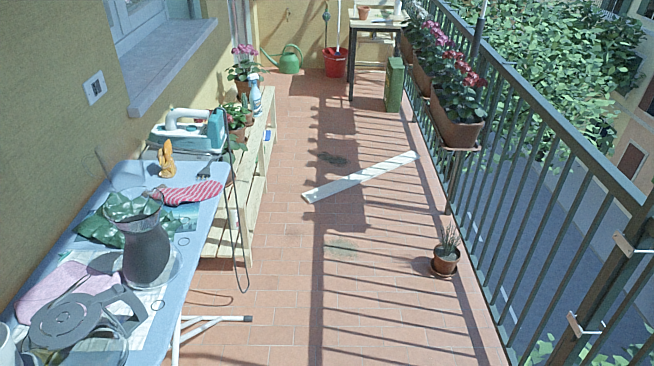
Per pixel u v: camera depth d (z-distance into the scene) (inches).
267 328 73.37
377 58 178.38
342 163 118.42
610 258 43.34
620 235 40.34
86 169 48.73
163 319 34.67
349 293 80.31
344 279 83.16
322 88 162.54
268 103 108.89
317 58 178.12
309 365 67.93
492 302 72.98
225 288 80.37
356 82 168.72
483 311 77.83
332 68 168.83
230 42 121.34
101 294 30.00
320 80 169.27
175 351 47.64
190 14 96.90
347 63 165.03
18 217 37.96
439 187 110.23
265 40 173.47
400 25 137.00
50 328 27.44
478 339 72.89
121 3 75.32
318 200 104.00
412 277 84.16
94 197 47.67
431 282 83.23
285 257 87.60
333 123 138.50
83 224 43.26
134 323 32.94
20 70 37.84
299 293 79.94
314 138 129.77
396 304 78.52
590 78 274.44
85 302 29.35
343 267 85.80
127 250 35.43
